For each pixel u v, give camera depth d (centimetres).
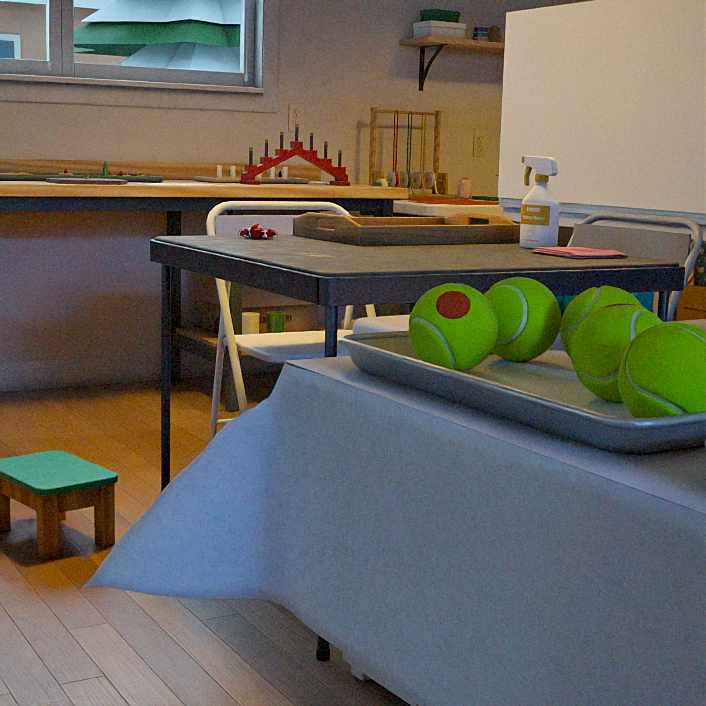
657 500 59.1
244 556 96.7
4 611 236.0
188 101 463.1
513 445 69.1
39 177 398.8
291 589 95.0
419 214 449.0
